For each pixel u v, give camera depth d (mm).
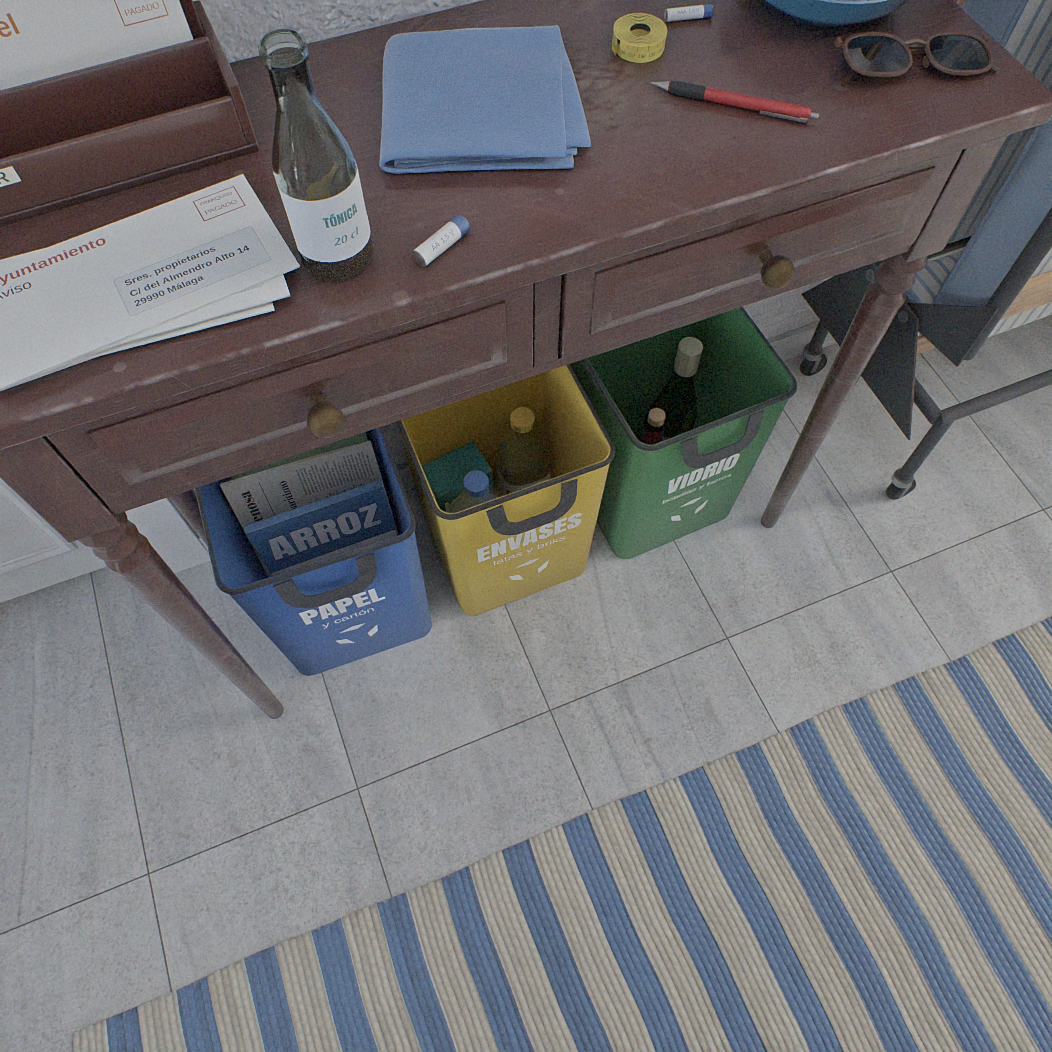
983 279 1057
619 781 1251
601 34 773
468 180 687
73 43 641
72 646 1349
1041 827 1215
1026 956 1139
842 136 710
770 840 1207
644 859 1194
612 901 1171
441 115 699
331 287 635
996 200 999
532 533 1179
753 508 1460
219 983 1122
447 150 678
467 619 1368
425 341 692
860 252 837
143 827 1223
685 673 1326
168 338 613
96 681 1323
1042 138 915
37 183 648
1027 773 1249
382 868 1197
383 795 1243
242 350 608
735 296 817
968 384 1580
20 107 634
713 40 769
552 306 731
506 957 1140
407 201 676
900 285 929
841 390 1095
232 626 1364
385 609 1202
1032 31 917
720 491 1325
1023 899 1172
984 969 1132
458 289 638
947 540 1432
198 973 1138
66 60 646
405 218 667
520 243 655
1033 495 1471
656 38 743
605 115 722
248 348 609
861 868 1190
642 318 789
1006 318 1103
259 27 758
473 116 698
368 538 1241
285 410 693
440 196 678
